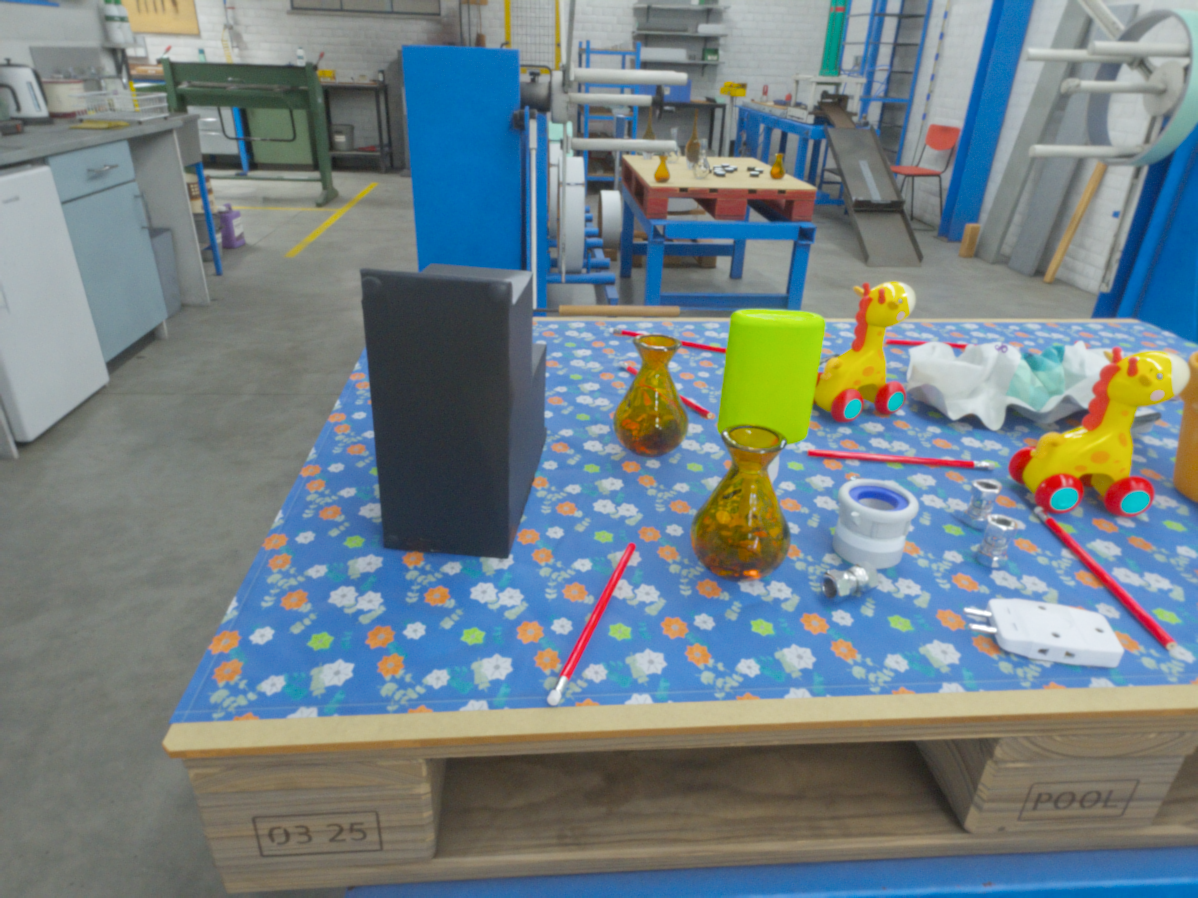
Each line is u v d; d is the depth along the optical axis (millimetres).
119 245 3196
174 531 2236
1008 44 5595
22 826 1396
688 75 8840
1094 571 651
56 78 3689
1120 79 4698
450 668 531
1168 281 2809
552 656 545
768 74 8890
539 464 798
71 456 2614
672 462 811
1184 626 598
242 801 499
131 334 3285
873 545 642
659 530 694
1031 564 665
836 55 6509
